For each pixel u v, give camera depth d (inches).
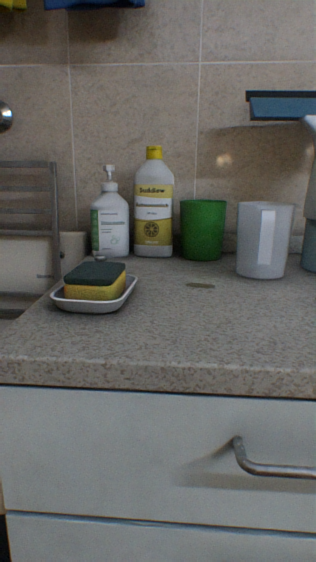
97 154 29.62
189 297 19.06
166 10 26.42
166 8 26.38
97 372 12.67
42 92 28.64
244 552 14.64
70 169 30.13
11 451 14.14
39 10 27.07
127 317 16.31
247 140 28.42
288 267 25.51
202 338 14.24
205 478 13.77
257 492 13.76
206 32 26.60
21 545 15.52
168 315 16.58
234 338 14.26
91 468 14.07
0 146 30.06
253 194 29.51
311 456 13.12
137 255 28.53
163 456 13.64
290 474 11.60
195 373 12.37
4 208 29.94
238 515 14.14
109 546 15.13
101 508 14.59
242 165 28.96
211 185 29.58
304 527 14.04
